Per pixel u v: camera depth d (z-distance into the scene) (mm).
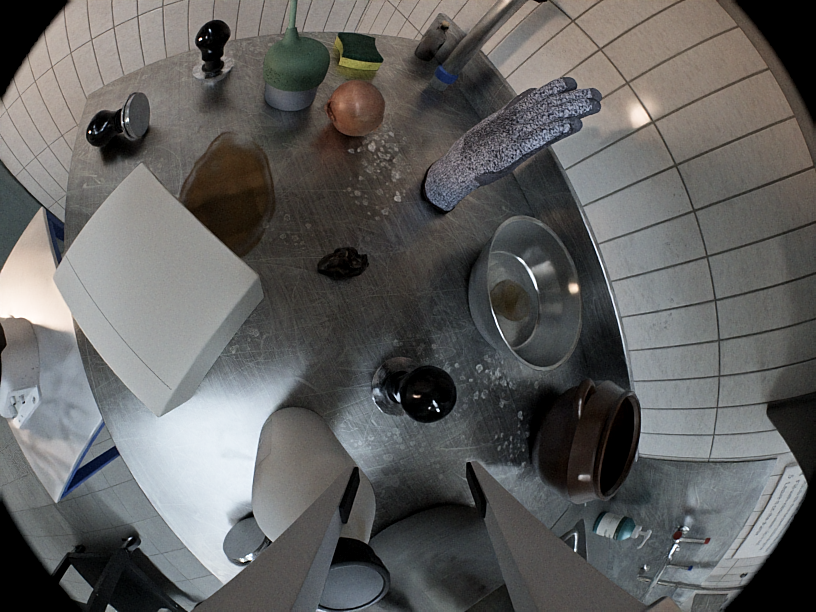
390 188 332
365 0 480
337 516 77
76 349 208
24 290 142
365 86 254
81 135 144
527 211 446
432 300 330
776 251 108
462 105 435
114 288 127
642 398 379
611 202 337
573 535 211
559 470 281
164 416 185
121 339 125
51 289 187
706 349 251
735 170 138
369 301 296
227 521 185
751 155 102
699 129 163
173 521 155
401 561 191
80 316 108
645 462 376
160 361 138
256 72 275
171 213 154
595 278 393
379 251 311
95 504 432
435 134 386
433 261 340
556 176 382
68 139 270
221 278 167
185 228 158
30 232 150
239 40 266
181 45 339
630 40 169
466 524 234
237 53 264
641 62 179
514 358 304
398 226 327
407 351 305
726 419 210
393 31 501
